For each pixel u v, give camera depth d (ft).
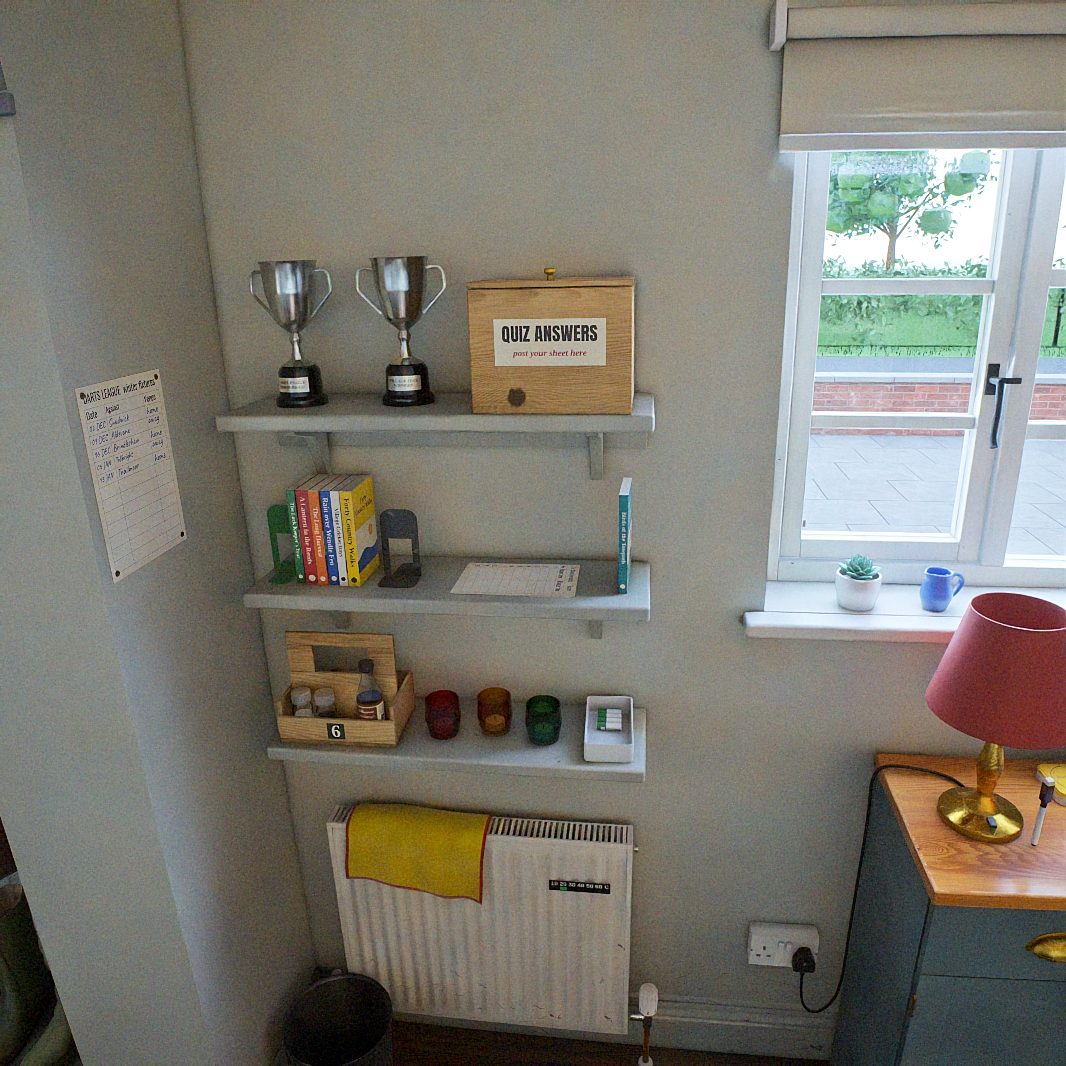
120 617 4.006
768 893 5.728
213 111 4.476
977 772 4.438
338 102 4.378
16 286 3.421
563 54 4.158
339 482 4.718
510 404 4.104
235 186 4.598
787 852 5.591
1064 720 3.937
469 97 4.286
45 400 3.581
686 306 4.496
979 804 4.447
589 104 4.222
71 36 3.497
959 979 4.252
